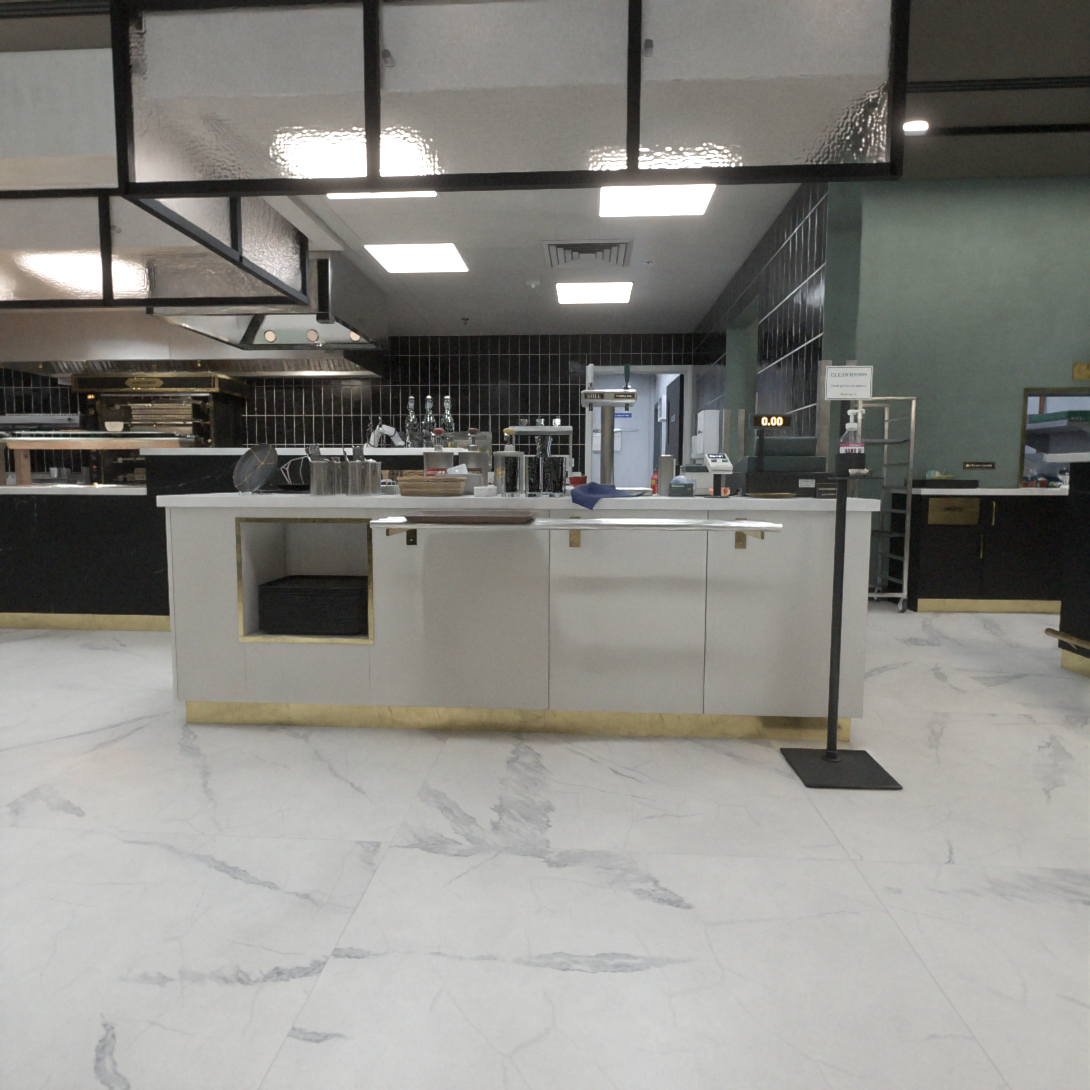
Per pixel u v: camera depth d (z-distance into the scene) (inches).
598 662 102.48
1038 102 166.48
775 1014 50.09
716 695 101.69
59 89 148.00
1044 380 211.70
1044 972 54.45
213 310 173.59
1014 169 202.53
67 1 131.89
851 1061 46.07
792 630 100.15
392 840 73.90
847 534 98.50
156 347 241.30
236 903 62.90
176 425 287.09
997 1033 48.44
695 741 101.99
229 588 105.39
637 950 56.83
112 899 63.43
